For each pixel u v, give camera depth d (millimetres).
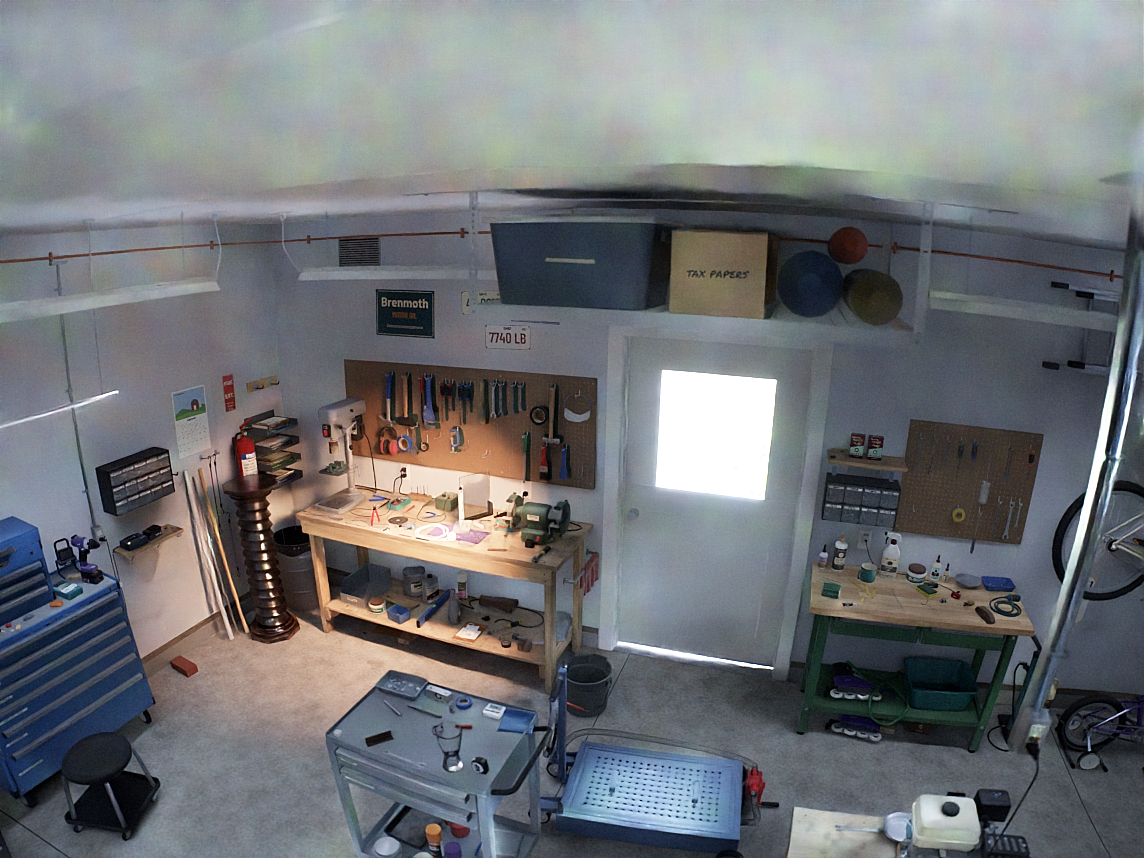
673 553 4059
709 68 721
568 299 2539
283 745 3182
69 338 2922
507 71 760
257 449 4347
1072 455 3036
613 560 4087
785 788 3012
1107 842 2377
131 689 2964
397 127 1112
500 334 3962
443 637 3981
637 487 4031
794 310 2440
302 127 1038
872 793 2912
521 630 4096
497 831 2552
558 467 4042
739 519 3869
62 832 2328
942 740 3237
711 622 4094
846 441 3457
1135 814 2507
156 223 3050
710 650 4152
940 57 559
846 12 486
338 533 3967
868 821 2099
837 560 3510
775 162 1468
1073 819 2519
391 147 1339
